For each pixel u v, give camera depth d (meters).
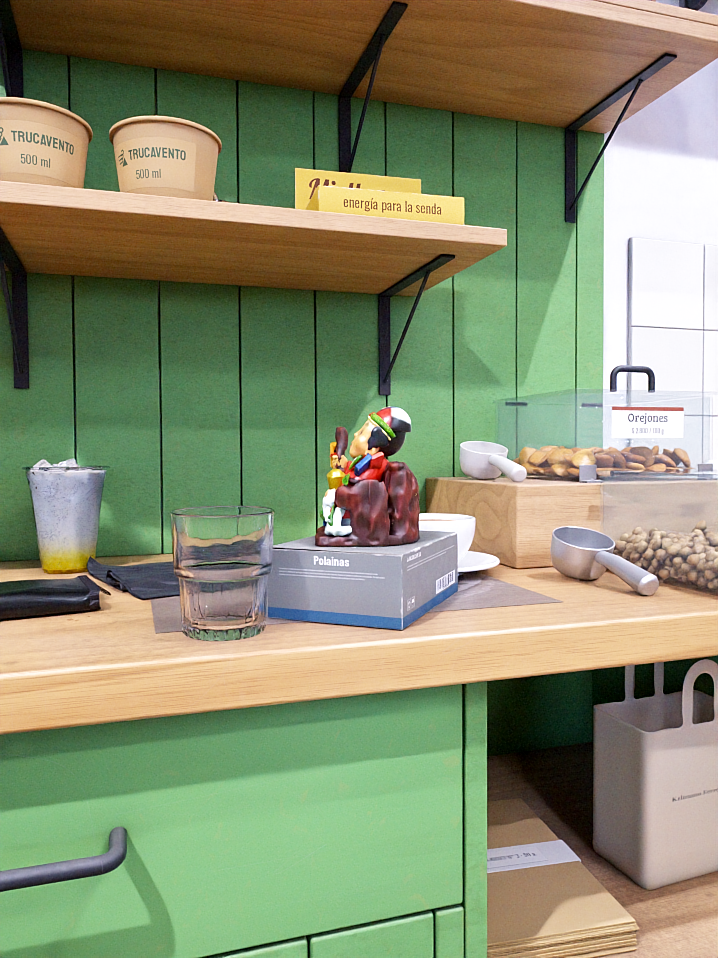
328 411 1.069
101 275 0.961
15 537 0.949
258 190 1.030
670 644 0.614
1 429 0.940
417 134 1.099
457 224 0.818
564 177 1.176
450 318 1.123
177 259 0.884
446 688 0.586
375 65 0.926
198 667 0.497
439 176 1.111
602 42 0.928
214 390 1.019
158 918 0.524
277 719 0.546
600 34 0.910
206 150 0.770
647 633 0.607
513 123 1.146
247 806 0.541
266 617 0.612
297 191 0.930
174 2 0.840
